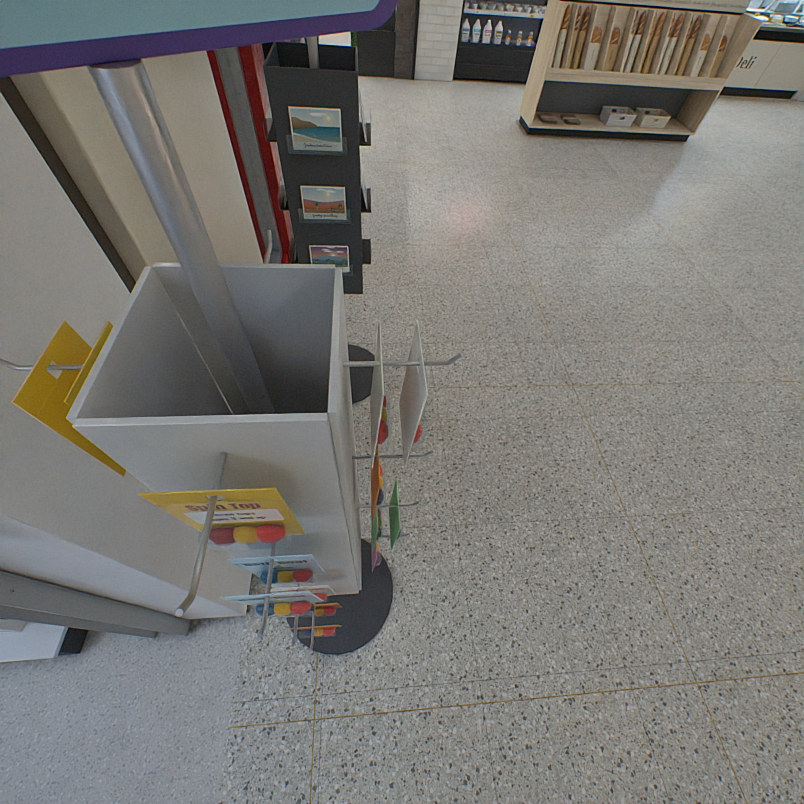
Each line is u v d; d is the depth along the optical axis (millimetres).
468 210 3505
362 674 1447
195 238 280
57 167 687
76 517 657
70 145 680
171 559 969
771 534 1873
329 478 411
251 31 233
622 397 2322
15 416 547
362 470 1934
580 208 3660
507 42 5495
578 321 2704
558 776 1316
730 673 1524
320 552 663
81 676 1391
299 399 637
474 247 3162
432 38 5259
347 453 474
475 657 1501
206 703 1369
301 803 1239
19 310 557
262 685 1409
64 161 700
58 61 190
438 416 2156
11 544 629
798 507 1967
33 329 580
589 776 1321
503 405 2230
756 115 5630
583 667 1504
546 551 1757
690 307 2877
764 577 1751
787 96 6188
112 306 763
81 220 684
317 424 320
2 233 533
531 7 5363
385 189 3636
